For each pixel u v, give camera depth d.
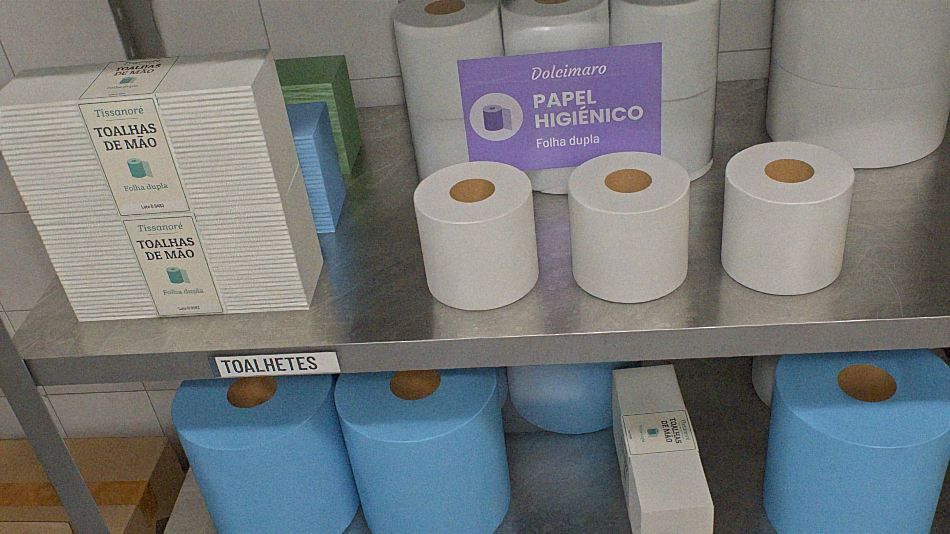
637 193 0.829
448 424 1.042
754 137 1.082
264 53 0.827
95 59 1.272
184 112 0.788
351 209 1.046
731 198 0.835
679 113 0.967
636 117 0.967
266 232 0.855
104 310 0.918
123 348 0.885
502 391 1.329
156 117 0.791
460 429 1.040
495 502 1.147
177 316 0.917
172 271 0.884
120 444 1.608
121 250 0.875
